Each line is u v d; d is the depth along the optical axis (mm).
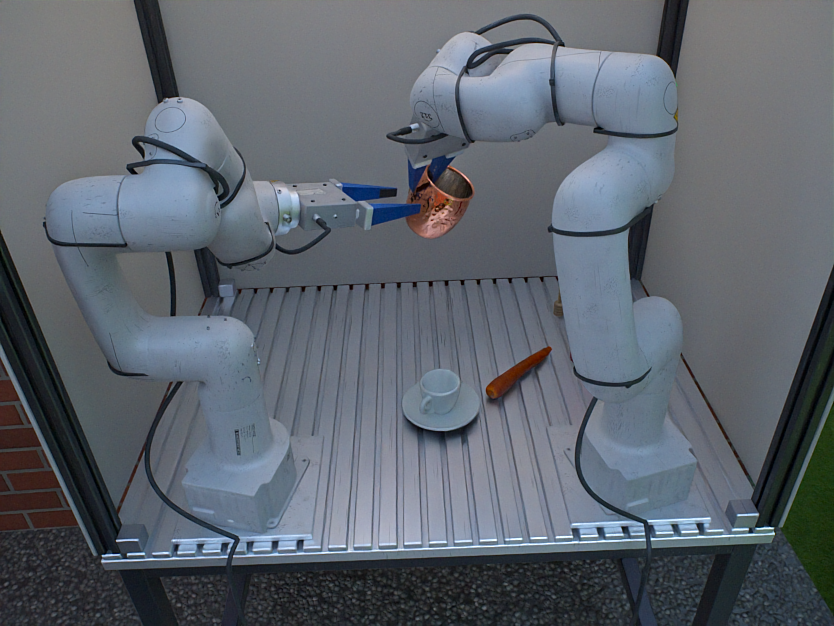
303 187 1022
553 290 1396
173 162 684
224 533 891
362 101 1228
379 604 1658
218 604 1672
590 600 1648
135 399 1047
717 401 1075
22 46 775
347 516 944
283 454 928
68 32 883
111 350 795
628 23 1165
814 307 802
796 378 792
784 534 1782
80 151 903
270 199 941
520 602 1650
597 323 724
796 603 1622
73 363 862
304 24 1154
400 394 1167
